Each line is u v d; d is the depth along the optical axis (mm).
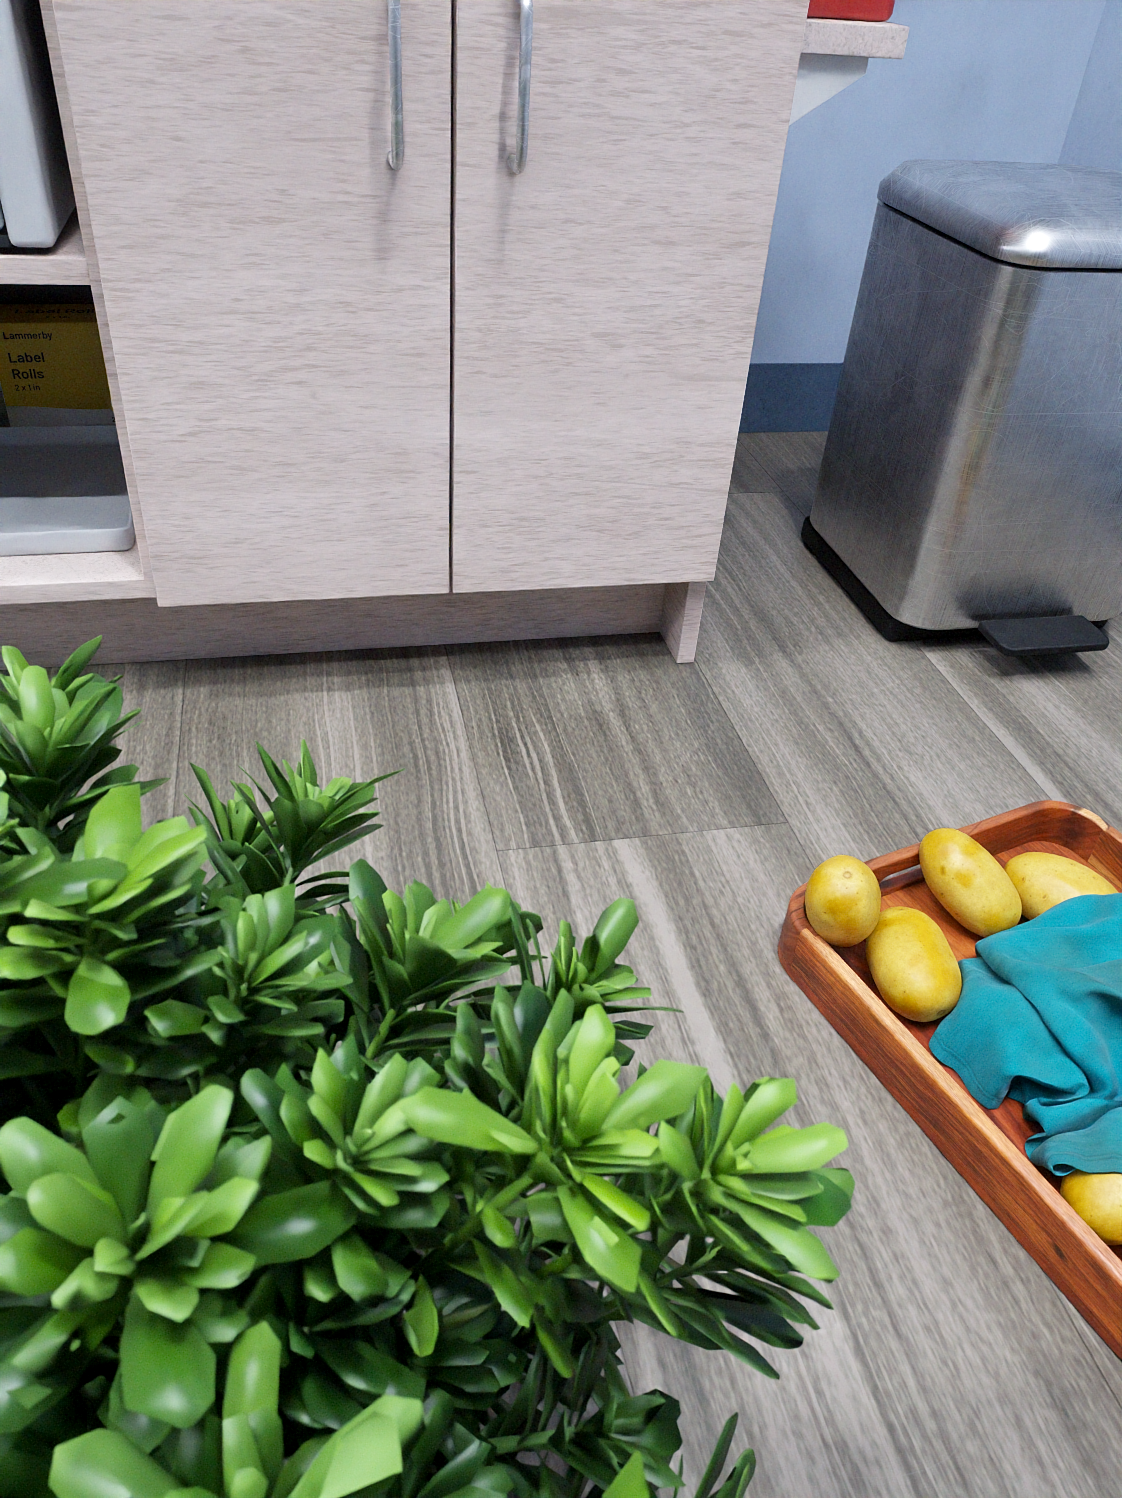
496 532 950
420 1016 320
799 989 773
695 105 783
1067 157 1459
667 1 742
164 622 1021
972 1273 617
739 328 888
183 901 288
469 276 820
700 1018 747
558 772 949
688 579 1021
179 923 278
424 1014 317
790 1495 523
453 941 330
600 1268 224
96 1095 253
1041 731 1048
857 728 1032
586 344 869
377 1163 242
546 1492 282
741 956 794
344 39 716
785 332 1538
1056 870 803
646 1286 256
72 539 945
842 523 1224
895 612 1131
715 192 822
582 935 800
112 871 254
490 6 722
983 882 781
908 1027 741
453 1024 338
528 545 964
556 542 968
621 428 917
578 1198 243
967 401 991
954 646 1164
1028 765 1003
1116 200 949
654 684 1068
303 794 391
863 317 1144
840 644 1152
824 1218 264
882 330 1109
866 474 1163
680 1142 242
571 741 986
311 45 714
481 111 757
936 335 1017
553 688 1051
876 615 1174
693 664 1102
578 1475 316
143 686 1009
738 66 775
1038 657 1158
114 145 723
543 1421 311
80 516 1001
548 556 975
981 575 1092
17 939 227
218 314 798
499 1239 238
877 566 1156
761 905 837
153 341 800
